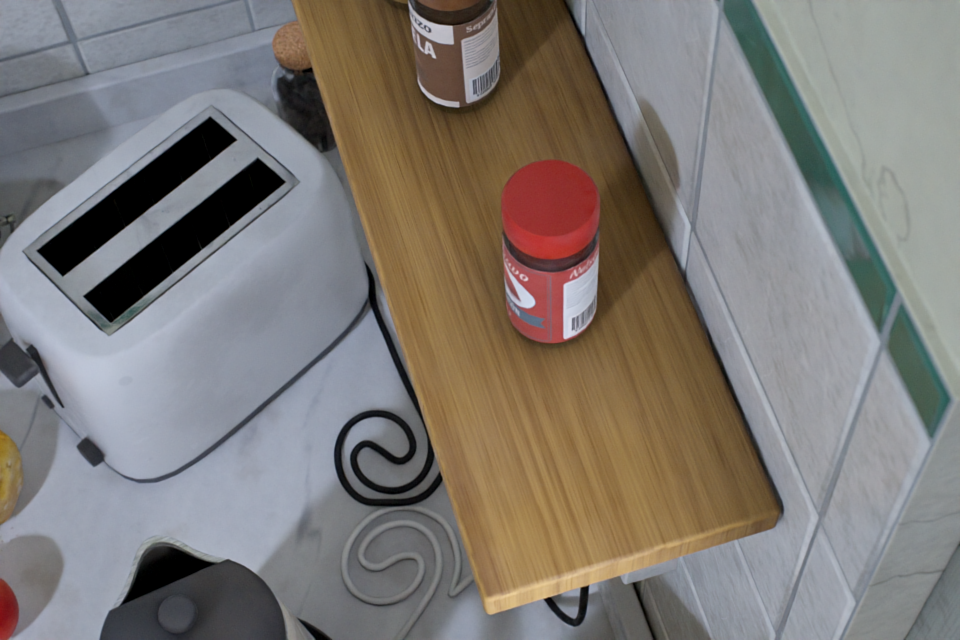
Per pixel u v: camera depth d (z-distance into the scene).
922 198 0.496
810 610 0.729
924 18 0.459
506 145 0.822
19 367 1.181
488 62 0.805
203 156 1.277
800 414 0.661
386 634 1.241
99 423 1.218
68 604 1.263
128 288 1.212
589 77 0.841
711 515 0.720
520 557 0.714
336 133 0.832
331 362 1.358
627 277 0.781
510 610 1.246
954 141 0.463
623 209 0.800
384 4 0.870
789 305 0.634
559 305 0.726
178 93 1.472
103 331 1.161
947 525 0.603
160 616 1.001
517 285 0.722
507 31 0.858
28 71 1.420
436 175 0.815
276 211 1.205
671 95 0.718
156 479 1.297
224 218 1.248
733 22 0.604
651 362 0.758
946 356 0.507
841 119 0.545
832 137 0.549
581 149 0.819
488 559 0.714
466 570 1.263
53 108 1.440
